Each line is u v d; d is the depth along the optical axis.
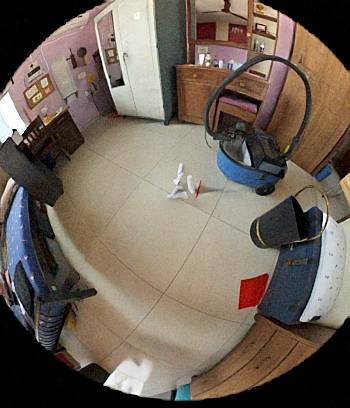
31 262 0.184
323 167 0.752
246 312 0.423
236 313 0.432
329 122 0.345
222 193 0.847
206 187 0.874
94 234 0.703
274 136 0.970
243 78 0.551
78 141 1.196
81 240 0.670
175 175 0.933
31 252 0.228
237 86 0.646
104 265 0.599
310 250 0.322
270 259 0.589
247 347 0.180
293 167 0.996
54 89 0.526
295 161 0.992
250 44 0.302
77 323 0.270
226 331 0.362
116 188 0.890
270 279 0.517
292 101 0.535
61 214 0.769
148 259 0.639
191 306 0.489
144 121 1.423
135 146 1.139
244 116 0.865
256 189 0.773
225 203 0.808
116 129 1.386
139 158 1.044
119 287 0.534
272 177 0.639
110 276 0.565
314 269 0.242
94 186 0.910
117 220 0.760
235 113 0.891
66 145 1.038
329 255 0.195
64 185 0.942
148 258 0.642
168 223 0.751
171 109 1.190
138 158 1.045
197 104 0.997
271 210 0.534
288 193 0.830
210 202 0.815
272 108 0.829
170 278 0.583
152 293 0.532
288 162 1.032
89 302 0.430
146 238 0.704
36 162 0.501
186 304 0.497
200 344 0.317
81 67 0.642
